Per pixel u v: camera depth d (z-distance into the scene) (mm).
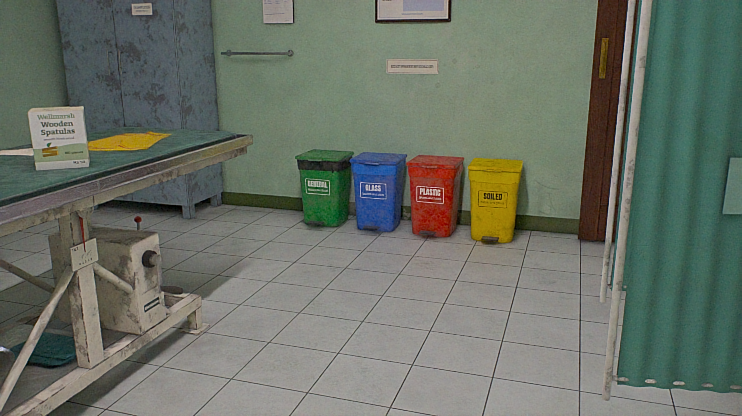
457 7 3834
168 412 2082
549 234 3950
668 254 1495
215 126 4506
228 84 4450
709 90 1392
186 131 2756
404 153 4169
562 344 2531
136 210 4553
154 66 4074
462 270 3344
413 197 3885
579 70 3706
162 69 4061
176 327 2697
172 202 4293
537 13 3701
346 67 4148
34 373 2025
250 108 4442
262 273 3315
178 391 2206
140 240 2254
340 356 2444
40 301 2973
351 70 4142
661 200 1460
